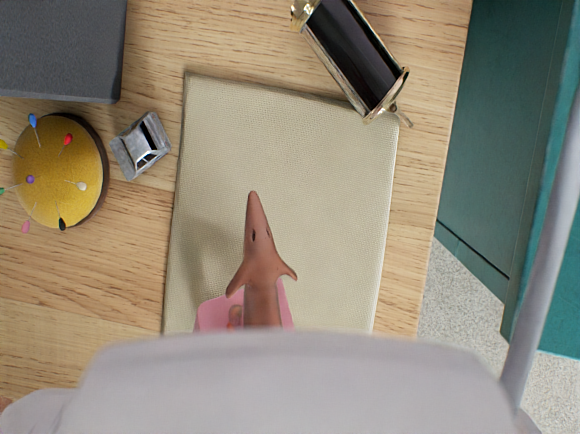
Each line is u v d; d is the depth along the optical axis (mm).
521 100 431
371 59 394
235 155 454
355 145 450
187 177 458
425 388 67
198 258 467
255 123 450
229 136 452
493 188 467
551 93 353
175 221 463
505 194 438
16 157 421
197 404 64
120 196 463
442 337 1249
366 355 72
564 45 344
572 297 362
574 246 357
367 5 436
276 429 63
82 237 469
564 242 131
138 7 442
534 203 357
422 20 436
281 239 462
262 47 443
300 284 467
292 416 64
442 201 627
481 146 514
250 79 447
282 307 288
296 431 63
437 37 438
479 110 534
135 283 473
